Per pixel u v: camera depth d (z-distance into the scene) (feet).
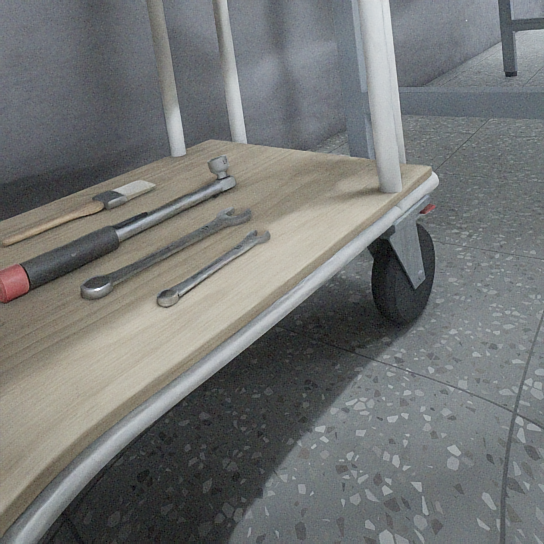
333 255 1.582
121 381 1.064
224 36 2.787
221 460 1.551
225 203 1.985
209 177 2.314
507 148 3.962
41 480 0.890
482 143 4.167
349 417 1.646
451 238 2.731
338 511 1.375
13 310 1.399
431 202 3.214
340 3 3.273
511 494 1.399
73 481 0.934
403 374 1.802
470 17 8.313
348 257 1.616
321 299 2.356
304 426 1.636
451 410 1.617
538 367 1.746
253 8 4.108
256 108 4.102
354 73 3.300
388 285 1.954
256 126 4.095
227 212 1.850
